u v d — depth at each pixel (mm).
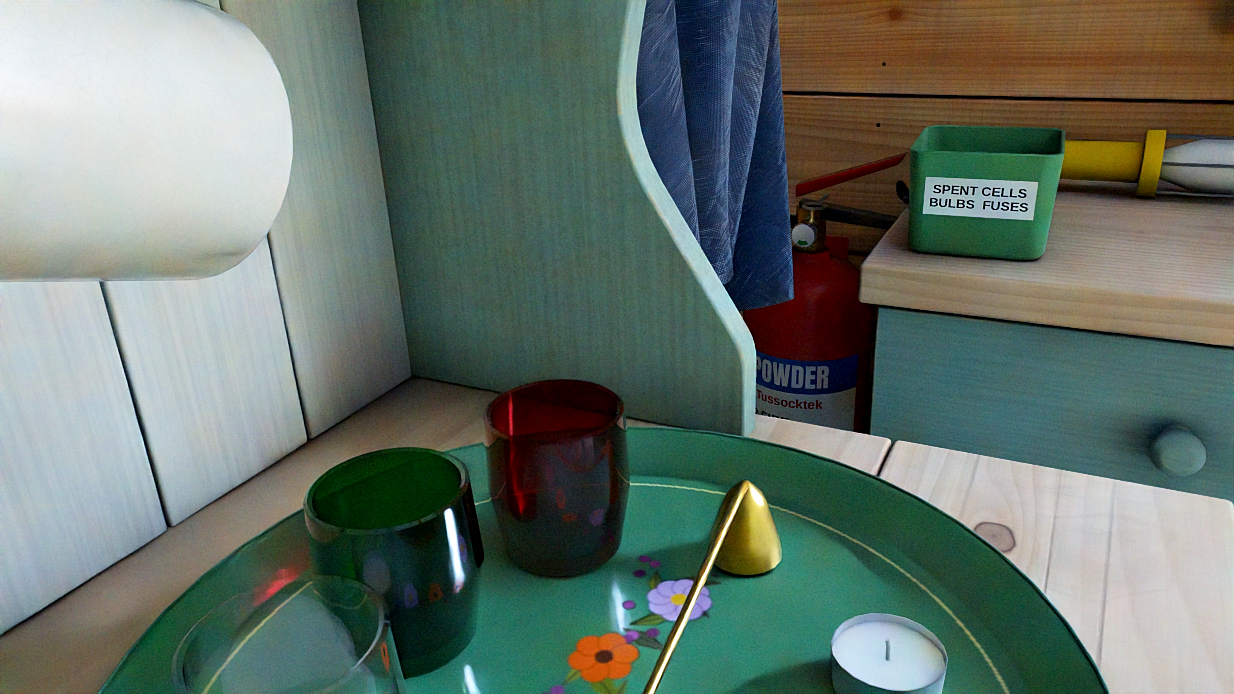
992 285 711
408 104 511
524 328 533
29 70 191
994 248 739
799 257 1033
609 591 383
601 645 354
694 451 462
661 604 374
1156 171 857
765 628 359
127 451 415
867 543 406
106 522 411
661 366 500
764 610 368
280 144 253
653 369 503
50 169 199
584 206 485
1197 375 681
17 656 368
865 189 1093
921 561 390
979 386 755
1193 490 712
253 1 441
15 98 189
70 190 205
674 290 479
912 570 387
